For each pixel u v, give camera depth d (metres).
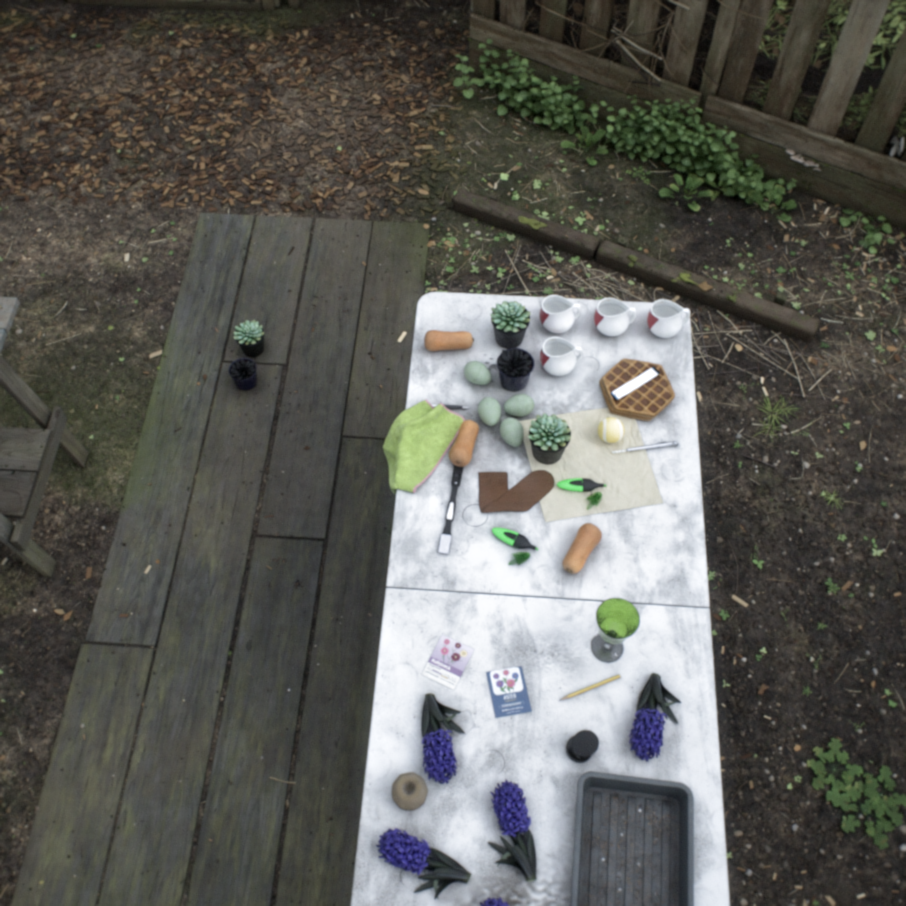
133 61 4.568
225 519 3.349
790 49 3.671
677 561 2.446
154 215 4.061
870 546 3.279
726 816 2.847
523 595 2.408
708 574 3.232
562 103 4.234
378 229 4.016
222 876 2.778
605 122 4.316
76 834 2.838
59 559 3.275
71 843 2.826
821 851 2.794
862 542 3.286
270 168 4.205
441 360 2.765
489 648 2.337
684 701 2.268
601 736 2.229
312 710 3.014
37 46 4.628
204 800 2.889
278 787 2.899
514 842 2.108
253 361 3.586
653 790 2.147
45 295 3.855
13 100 4.433
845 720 2.984
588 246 3.873
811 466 3.435
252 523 3.342
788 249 3.936
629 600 2.395
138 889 2.762
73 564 3.266
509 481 2.566
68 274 3.905
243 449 3.490
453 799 2.163
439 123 4.337
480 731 2.238
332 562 3.264
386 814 2.148
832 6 3.931
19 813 2.872
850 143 3.832
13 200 4.119
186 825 2.848
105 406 3.588
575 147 4.239
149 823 2.851
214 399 3.599
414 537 2.487
